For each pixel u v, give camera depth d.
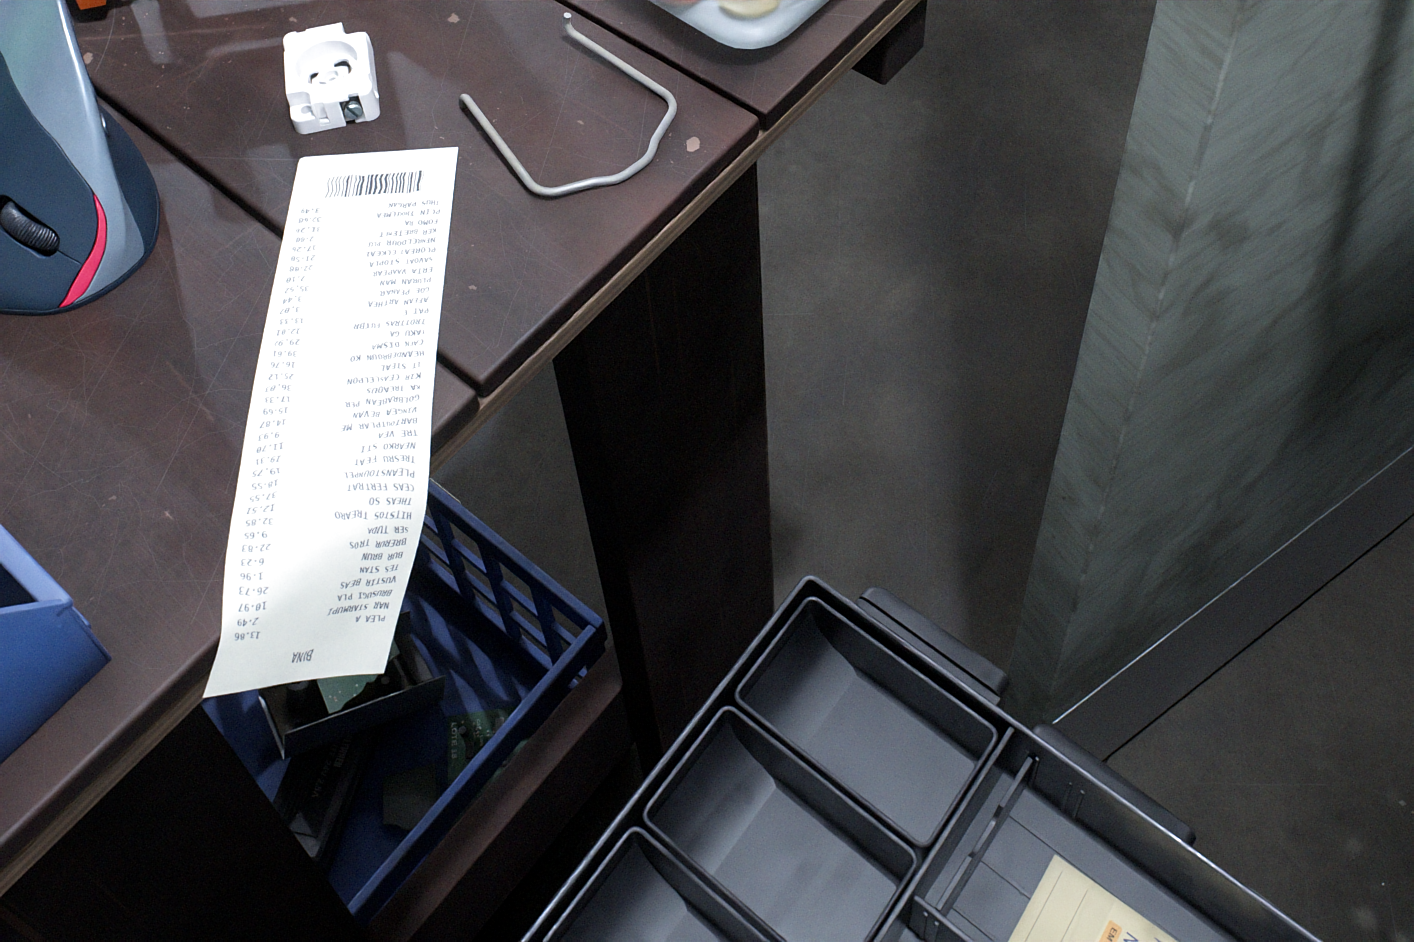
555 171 0.508
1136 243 0.631
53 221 0.473
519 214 0.496
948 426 1.352
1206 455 0.809
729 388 0.765
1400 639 1.194
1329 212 0.689
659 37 0.552
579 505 1.317
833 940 0.697
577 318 0.479
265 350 0.462
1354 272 0.765
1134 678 1.024
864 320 1.438
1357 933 1.050
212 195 0.509
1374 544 1.240
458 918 0.865
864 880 0.714
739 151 0.520
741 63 0.540
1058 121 1.606
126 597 0.408
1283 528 1.016
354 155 0.518
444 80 0.542
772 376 1.399
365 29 0.564
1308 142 0.622
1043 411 1.357
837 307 1.451
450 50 0.553
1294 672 1.180
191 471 0.434
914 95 1.645
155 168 0.520
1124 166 0.614
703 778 0.737
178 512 0.425
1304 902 1.066
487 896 0.886
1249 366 0.758
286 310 0.473
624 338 0.647
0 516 0.427
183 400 0.452
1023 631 0.920
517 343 0.460
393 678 1.173
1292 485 0.959
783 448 1.345
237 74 0.551
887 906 0.668
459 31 0.560
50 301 0.474
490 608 1.215
